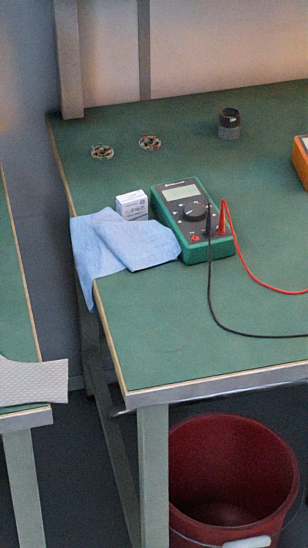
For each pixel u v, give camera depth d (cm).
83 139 177.3
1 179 167.9
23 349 135.8
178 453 196.8
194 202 155.6
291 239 153.9
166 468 147.6
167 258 149.8
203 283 146.0
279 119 181.5
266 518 176.7
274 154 172.5
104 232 151.6
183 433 195.0
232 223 157.3
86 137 177.8
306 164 161.2
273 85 191.1
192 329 138.3
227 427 197.0
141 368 132.6
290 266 148.8
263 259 150.2
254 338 136.8
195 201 155.8
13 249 153.0
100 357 224.5
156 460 145.9
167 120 181.9
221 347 135.5
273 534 178.0
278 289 144.2
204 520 206.4
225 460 202.4
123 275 147.7
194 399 206.0
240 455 200.5
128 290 145.0
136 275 147.7
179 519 177.4
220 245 148.5
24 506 145.6
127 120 182.1
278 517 177.5
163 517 155.3
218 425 196.9
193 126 180.2
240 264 149.3
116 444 199.8
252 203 161.4
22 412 127.1
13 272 148.6
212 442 199.5
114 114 183.9
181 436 195.0
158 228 153.6
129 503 188.6
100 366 216.9
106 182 166.8
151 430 141.3
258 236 154.6
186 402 205.7
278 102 186.2
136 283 146.2
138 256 149.5
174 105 186.0
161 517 155.2
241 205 161.0
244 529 174.9
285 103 185.8
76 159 172.3
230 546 175.4
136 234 153.4
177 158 172.1
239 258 150.4
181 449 196.9
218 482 206.3
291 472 186.0
